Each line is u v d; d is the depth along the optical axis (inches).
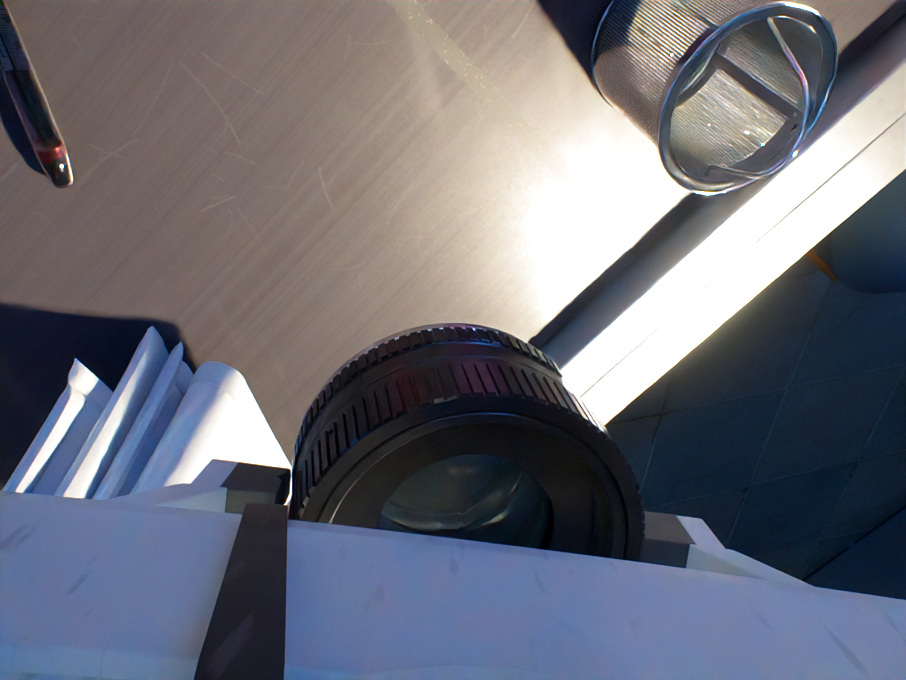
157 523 4.47
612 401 21.34
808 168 18.73
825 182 19.17
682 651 3.90
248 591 3.09
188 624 3.61
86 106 13.86
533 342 20.17
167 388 16.28
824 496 98.25
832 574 105.59
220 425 16.24
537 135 16.78
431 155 16.30
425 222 17.16
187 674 3.39
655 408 79.16
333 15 14.20
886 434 94.32
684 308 20.14
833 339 81.32
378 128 15.62
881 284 52.51
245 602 2.95
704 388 79.69
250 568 3.41
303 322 17.67
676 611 4.26
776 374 81.86
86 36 13.27
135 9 13.26
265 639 2.59
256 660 2.41
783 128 15.28
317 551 4.37
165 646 3.44
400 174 16.33
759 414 84.89
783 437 88.62
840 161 18.91
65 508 4.52
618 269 19.64
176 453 15.47
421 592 4.09
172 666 3.38
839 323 80.14
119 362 16.86
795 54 14.97
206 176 15.14
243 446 17.23
